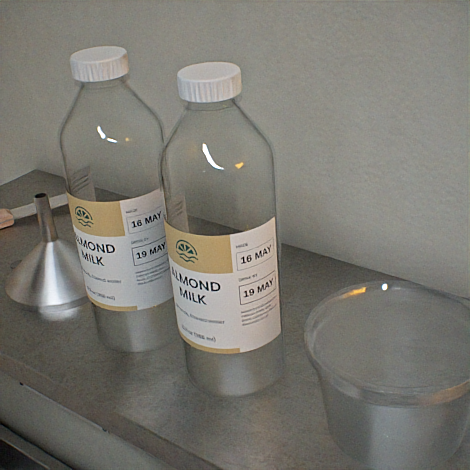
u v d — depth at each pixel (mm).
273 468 489
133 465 1151
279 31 640
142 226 551
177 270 512
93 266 571
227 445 510
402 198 637
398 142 616
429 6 550
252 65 674
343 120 640
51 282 671
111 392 567
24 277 680
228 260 489
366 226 674
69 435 1244
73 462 1281
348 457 493
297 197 709
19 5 839
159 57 741
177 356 600
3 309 679
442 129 587
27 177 937
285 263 711
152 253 565
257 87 682
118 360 601
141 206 543
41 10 819
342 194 675
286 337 611
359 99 621
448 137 586
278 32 641
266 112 688
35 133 927
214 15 676
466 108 567
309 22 618
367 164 644
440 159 599
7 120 953
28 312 671
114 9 750
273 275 514
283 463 492
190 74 464
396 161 625
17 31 861
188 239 488
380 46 588
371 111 619
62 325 650
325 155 668
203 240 483
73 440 1243
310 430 517
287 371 573
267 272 507
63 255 682
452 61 558
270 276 511
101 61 507
